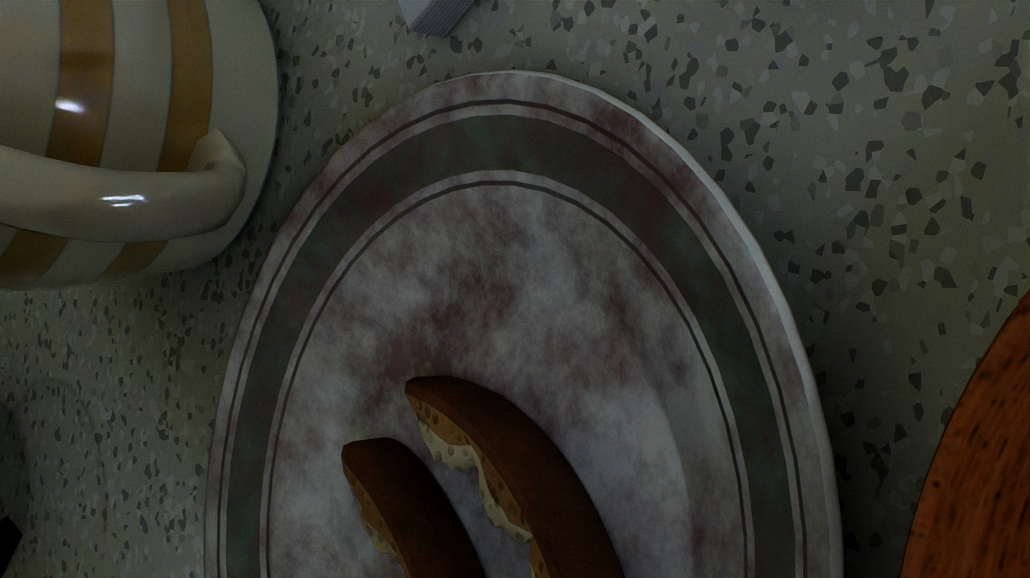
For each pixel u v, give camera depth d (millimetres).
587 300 269
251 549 330
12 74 305
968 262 223
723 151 258
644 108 272
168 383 384
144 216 296
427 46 317
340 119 338
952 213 225
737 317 235
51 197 285
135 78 320
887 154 234
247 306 332
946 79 227
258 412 331
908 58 232
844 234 239
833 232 240
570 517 259
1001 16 222
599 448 265
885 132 235
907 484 228
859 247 237
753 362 233
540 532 255
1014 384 160
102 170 291
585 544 256
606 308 265
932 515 162
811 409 223
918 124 230
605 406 265
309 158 346
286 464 326
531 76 271
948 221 226
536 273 279
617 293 261
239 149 344
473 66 306
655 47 271
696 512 247
